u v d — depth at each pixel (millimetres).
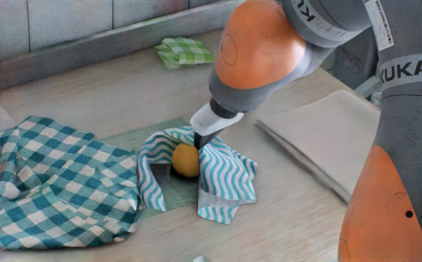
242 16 1436
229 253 1577
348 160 1797
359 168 1777
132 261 1549
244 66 1450
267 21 1416
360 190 1100
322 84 2036
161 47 2094
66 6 1971
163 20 2113
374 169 1093
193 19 2163
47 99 1929
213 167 1687
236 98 1521
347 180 1738
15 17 1912
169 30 2138
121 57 2083
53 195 1664
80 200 1666
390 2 1103
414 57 1094
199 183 1711
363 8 1266
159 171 1738
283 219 1658
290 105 1961
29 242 1549
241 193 1691
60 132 1824
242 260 1565
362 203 1084
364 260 1060
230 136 1857
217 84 1529
